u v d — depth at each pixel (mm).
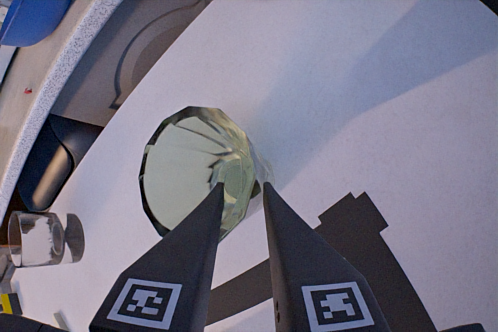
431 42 146
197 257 82
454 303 109
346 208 172
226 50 256
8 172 442
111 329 51
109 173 336
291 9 221
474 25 122
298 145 201
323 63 198
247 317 199
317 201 186
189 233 98
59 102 436
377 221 158
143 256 82
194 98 270
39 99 370
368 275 153
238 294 208
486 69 117
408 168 151
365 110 174
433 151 141
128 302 60
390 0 167
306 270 70
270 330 185
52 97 382
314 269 70
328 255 76
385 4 169
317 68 200
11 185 472
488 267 100
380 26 172
